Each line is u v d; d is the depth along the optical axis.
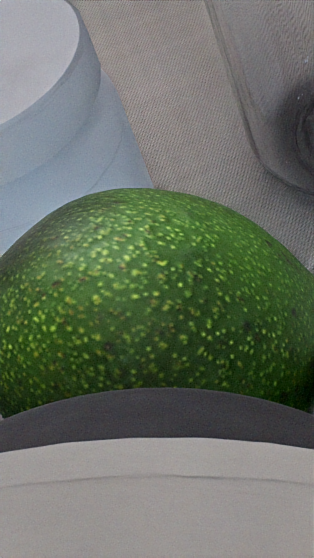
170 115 0.465
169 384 0.226
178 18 0.500
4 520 0.058
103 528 0.056
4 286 0.233
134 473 0.072
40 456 0.077
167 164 0.449
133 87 0.480
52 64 0.363
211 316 0.228
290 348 0.240
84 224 0.232
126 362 0.224
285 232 0.415
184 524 0.056
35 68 0.364
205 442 0.078
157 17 0.503
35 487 0.062
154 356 0.224
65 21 0.374
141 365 0.224
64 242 0.230
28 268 0.231
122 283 0.225
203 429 0.115
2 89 0.362
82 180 0.374
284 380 0.239
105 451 0.077
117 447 0.077
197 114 0.461
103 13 0.514
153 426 0.116
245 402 0.126
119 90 0.481
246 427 0.118
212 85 0.469
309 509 0.059
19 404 0.234
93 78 0.371
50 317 0.226
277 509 0.058
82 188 0.375
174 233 0.233
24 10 0.384
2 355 0.232
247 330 0.232
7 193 0.368
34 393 0.230
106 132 0.379
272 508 0.058
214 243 0.236
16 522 0.057
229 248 0.237
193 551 0.053
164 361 0.225
